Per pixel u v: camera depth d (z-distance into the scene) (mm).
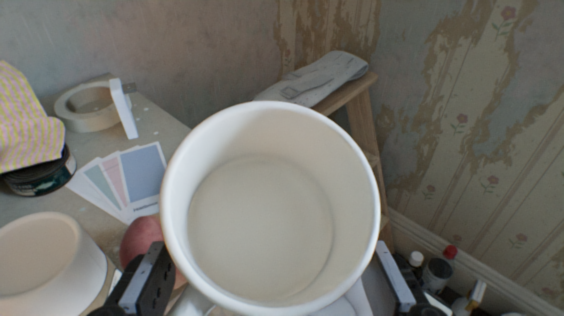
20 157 436
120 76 737
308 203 211
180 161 131
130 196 436
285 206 209
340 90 821
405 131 1006
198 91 921
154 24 738
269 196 209
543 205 831
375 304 127
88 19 636
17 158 434
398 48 889
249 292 188
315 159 174
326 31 1019
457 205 1010
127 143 520
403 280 117
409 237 1193
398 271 121
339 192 168
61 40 619
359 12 913
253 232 201
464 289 1133
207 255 193
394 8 842
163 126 551
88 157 496
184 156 133
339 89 824
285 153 188
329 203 191
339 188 167
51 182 435
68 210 425
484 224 978
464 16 743
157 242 135
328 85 767
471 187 947
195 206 196
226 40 909
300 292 153
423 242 1158
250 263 195
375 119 1060
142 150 501
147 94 808
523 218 885
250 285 191
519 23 679
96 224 410
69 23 615
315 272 191
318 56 1090
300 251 201
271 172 213
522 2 658
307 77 777
